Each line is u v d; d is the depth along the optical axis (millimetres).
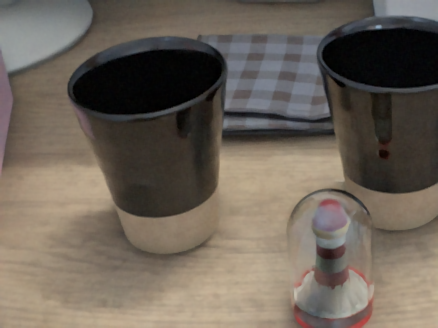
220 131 468
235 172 556
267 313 459
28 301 475
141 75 493
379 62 502
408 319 451
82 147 588
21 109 633
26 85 660
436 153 467
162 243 491
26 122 618
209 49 473
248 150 574
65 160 577
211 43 655
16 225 527
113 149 442
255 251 497
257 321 455
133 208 475
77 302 473
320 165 557
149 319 460
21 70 674
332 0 741
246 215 522
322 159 562
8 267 497
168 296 473
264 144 578
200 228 495
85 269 493
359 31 489
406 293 465
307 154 567
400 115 439
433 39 487
